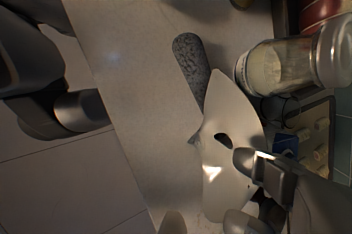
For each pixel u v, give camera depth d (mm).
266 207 188
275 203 190
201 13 195
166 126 192
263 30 254
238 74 199
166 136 193
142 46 166
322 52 77
